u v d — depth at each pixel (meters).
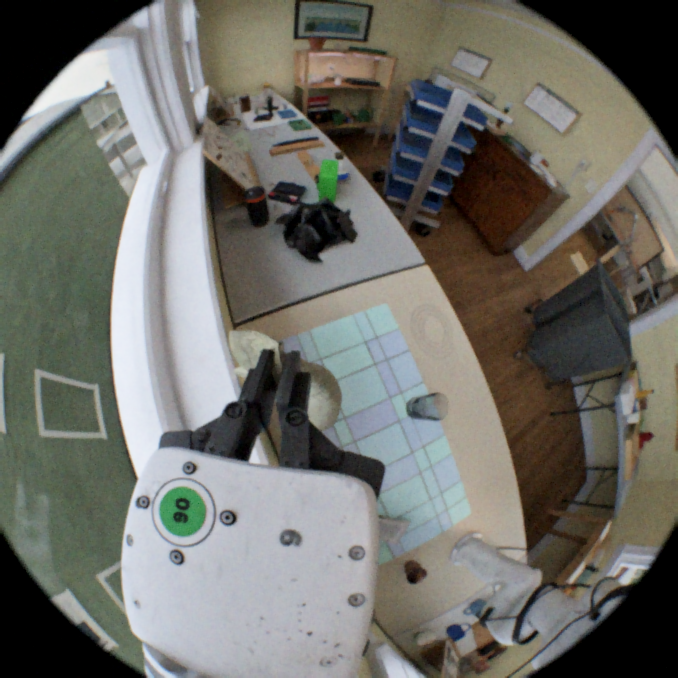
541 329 1.253
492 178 1.230
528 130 0.895
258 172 0.781
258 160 0.810
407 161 1.290
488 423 0.572
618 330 0.719
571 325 0.926
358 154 1.977
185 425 0.278
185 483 0.065
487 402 0.589
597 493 0.890
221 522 0.056
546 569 0.638
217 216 0.697
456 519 0.483
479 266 1.660
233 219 0.695
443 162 1.012
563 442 1.289
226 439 0.092
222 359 0.310
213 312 0.328
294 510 0.065
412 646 0.281
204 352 0.310
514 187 1.113
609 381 1.019
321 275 0.654
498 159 1.091
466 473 0.527
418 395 0.579
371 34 0.765
